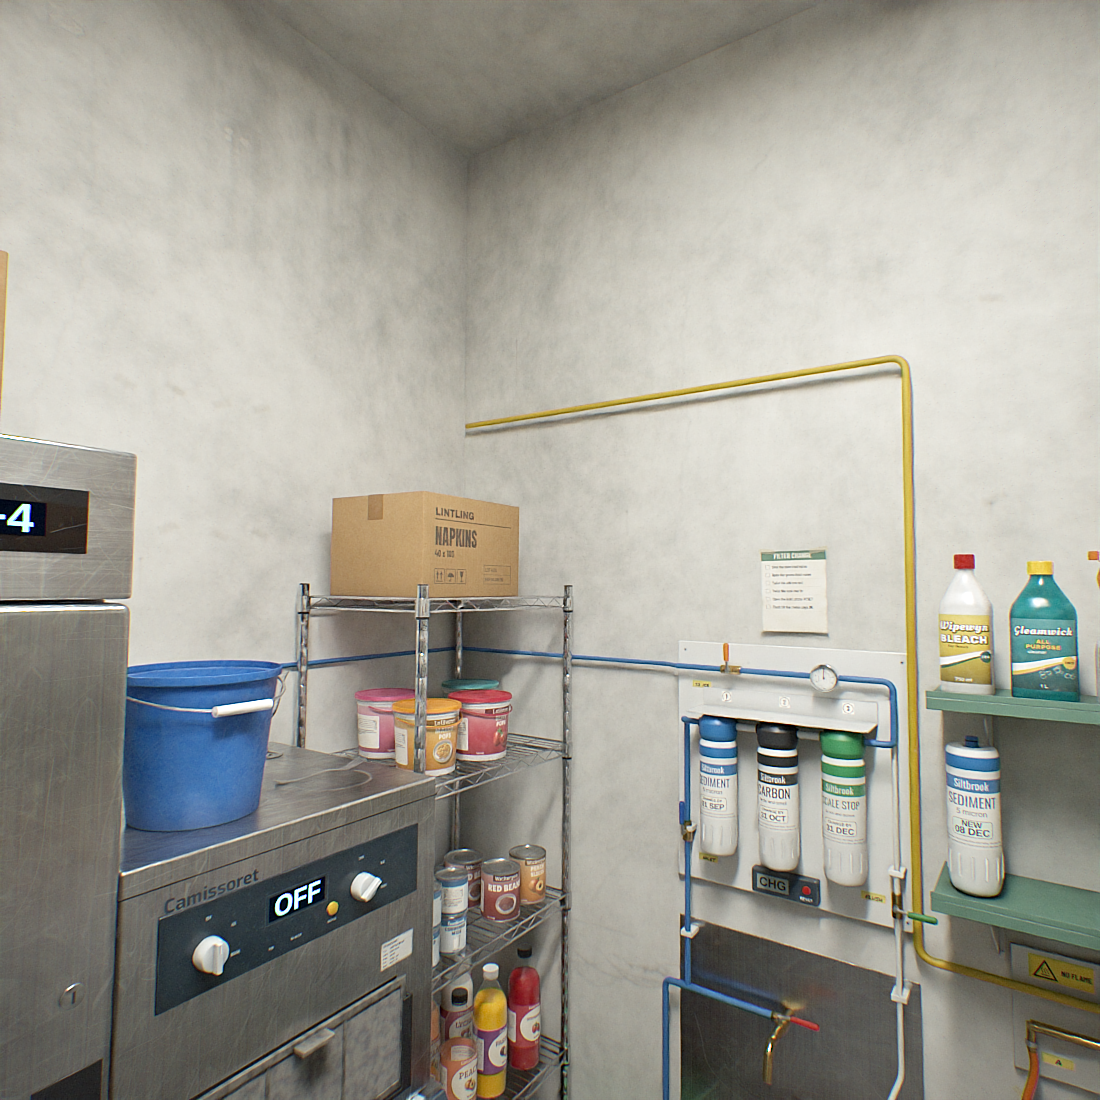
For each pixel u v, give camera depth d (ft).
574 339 6.823
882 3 5.389
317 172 6.104
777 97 5.811
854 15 5.500
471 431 7.509
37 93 4.414
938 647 4.960
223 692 3.539
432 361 7.197
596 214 6.751
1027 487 4.716
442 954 5.276
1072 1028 4.400
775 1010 5.412
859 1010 5.085
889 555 5.165
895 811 4.908
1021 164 4.830
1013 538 4.745
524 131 7.255
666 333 6.271
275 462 5.697
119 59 4.812
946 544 4.964
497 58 6.259
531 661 6.921
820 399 5.495
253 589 5.512
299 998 3.669
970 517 4.891
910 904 4.918
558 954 6.583
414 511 5.297
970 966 4.767
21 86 4.346
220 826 3.565
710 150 6.122
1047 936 3.927
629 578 6.358
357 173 6.463
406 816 4.301
